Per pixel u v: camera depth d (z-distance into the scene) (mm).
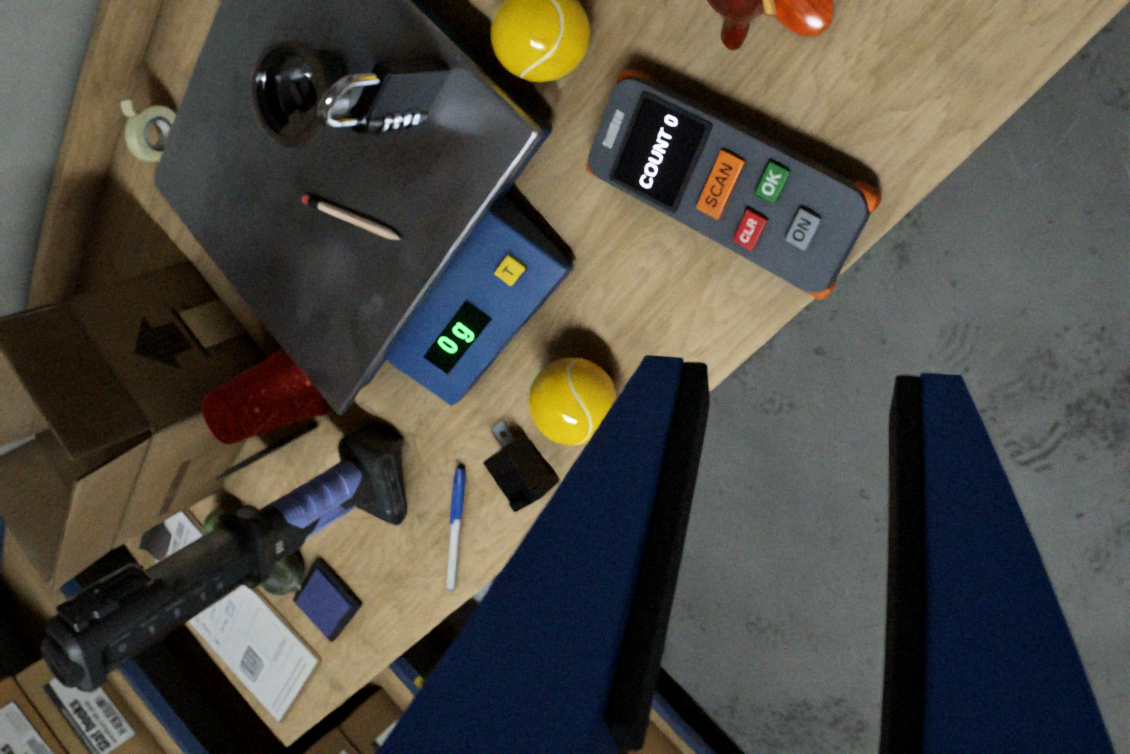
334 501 678
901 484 58
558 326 612
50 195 827
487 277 588
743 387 1527
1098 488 1241
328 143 595
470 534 735
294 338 686
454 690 51
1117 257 1122
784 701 1716
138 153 731
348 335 650
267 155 632
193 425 725
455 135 536
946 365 1318
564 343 615
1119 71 1036
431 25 520
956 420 60
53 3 643
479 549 736
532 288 584
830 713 1665
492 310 603
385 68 475
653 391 68
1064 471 1265
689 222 501
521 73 502
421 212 572
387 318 622
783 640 1666
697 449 67
